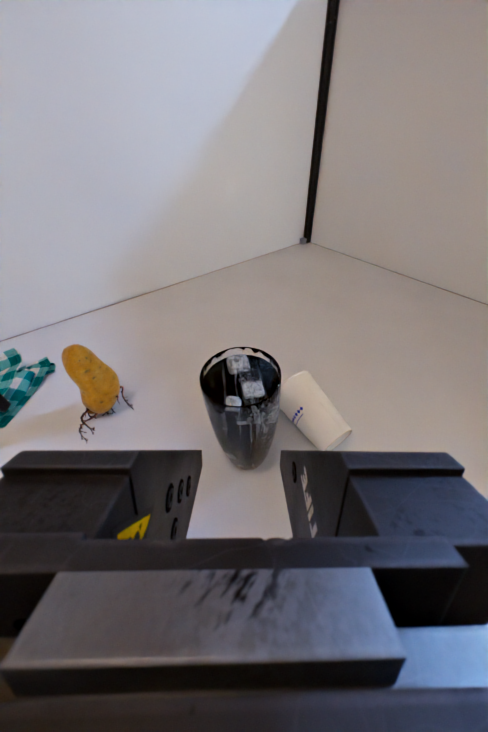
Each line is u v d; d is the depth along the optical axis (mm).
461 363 439
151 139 502
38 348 508
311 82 629
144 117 479
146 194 546
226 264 763
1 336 526
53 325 566
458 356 452
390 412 371
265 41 529
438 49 470
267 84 573
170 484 77
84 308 593
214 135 564
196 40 466
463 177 516
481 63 437
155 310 599
